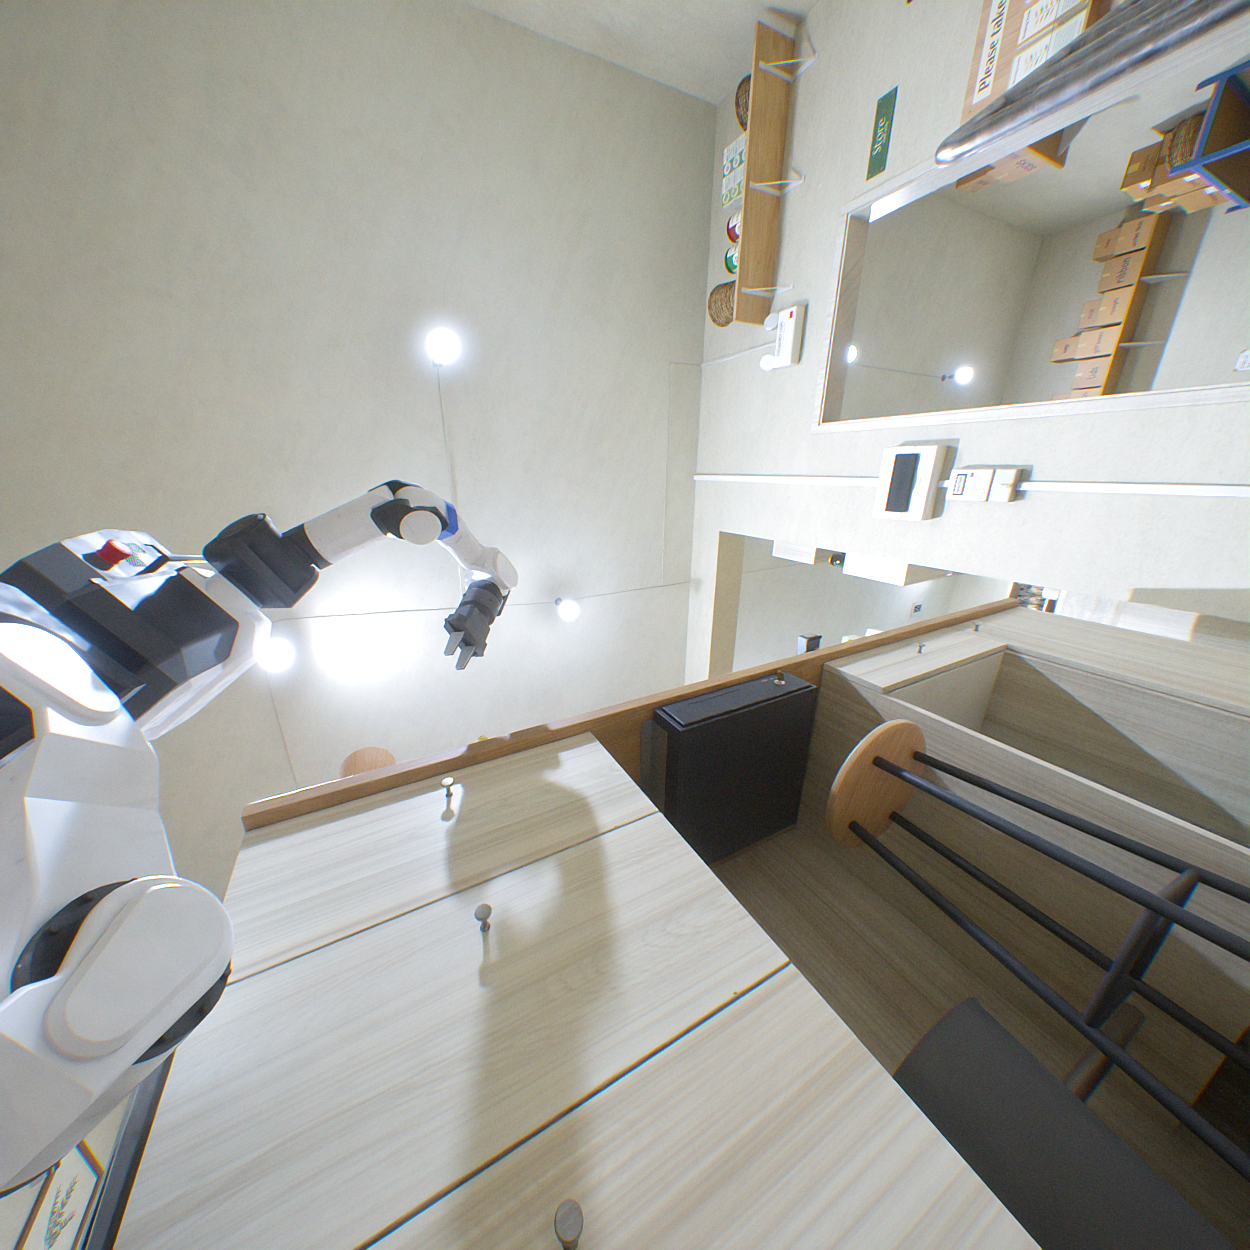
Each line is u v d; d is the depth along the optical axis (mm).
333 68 2095
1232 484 1401
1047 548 1810
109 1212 363
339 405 2468
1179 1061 743
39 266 1881
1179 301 4016
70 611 601
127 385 2091
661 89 2729
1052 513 1780
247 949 523
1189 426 1456
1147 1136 766
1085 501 1693
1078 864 617
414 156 2311
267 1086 407
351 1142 372
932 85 1906
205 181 2019
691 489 3658
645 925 543
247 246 2136
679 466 3546
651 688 4084
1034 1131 419
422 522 867
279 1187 349
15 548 2081
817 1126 376
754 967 495
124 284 1999
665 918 550
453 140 2362
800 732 1104
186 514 2314
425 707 3182
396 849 657
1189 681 1103
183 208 2012
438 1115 386
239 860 643
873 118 2121
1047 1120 425
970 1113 437
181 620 682
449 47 2252
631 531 3520
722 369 3210
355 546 865
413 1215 339
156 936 349
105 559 666
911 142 2003
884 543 2384
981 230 4289
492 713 3433
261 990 482
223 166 2030
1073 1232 374
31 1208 1900
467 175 2430
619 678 3886
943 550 2142
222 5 1899
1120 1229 369
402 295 2453
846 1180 348
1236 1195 703
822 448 2616
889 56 2026
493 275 2616
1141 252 3996
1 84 1719
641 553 3620
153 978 327
